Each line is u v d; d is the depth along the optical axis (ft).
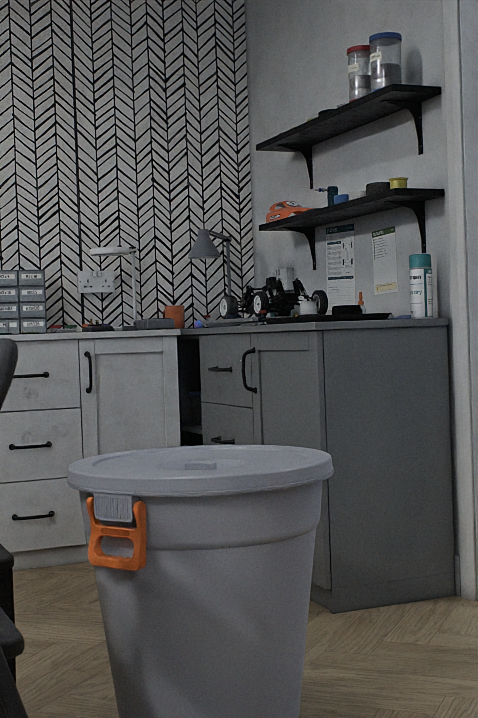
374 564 9.788
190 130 14.073
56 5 13.369
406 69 10.647
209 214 14.186
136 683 6.527
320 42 12.347
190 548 6.223
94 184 13.575
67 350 12.034
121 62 13.701
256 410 10.897
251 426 11.037
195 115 14.098
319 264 12.609
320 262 12.582
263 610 6.402
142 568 6.216
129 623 6.475
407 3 10.578
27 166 13.243
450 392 10.162
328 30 12.151
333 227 12.236
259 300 11.284
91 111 13.553
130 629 6.478
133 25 13.759
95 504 6.367
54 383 11.979
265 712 6.511
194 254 13.155
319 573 9.699
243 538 6.251
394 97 10.164
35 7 13.267
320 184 12.498
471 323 9.828
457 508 10.134
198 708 6.381
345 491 9.666
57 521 12.004
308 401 9.820
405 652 8.411
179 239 14.025
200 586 6.266
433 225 10.313
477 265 9.849
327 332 9.582
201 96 14.129
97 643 8.965
